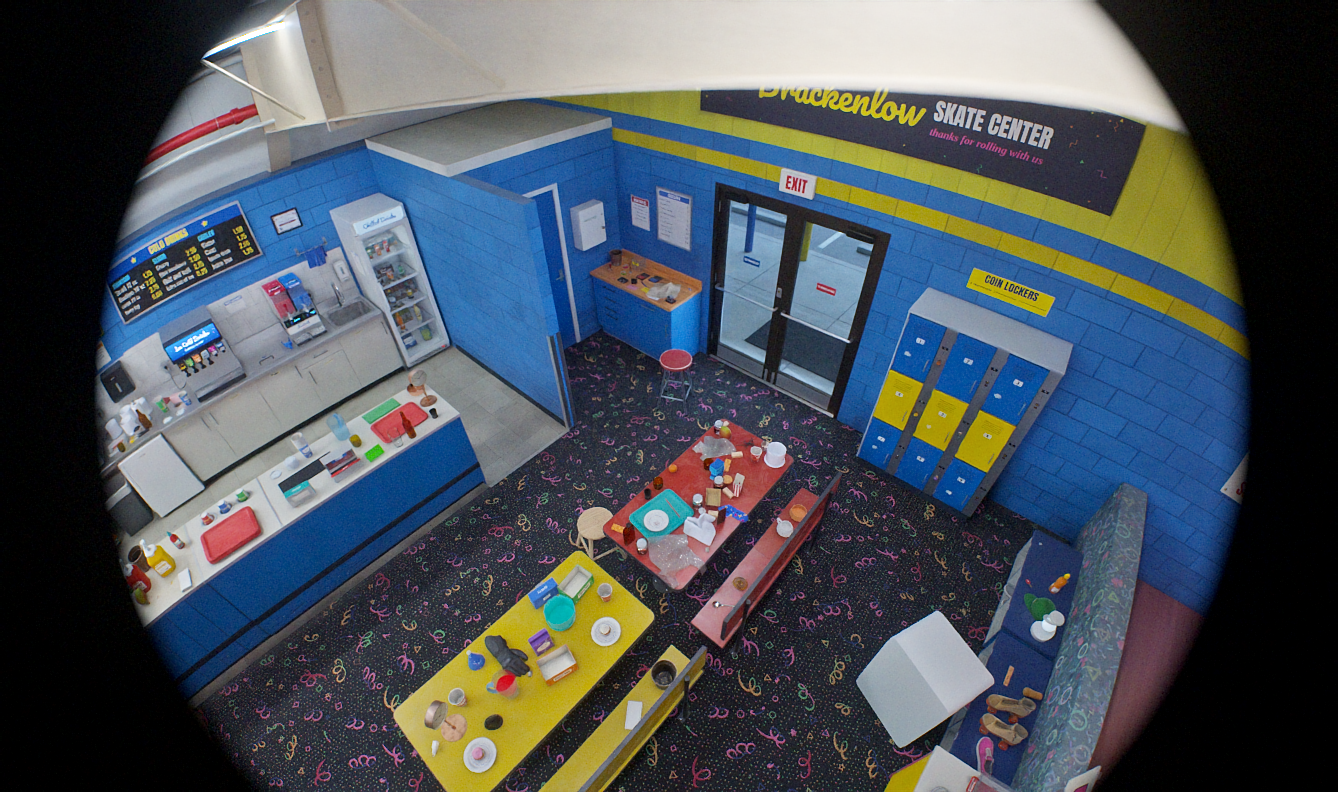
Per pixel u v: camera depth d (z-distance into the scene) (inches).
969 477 162.78
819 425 211.26
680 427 210.57
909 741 116.35
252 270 185.92
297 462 143.65
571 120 204.60
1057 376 127.21
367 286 214.98
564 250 221.43
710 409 218.63
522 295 174.45
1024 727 109.15
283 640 141.14
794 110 154.89
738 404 220.95
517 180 187.50
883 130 140.55
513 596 155.75
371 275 203.66
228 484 185.82
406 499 160.57
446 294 222.67
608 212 231.47
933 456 168.50
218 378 177.97
